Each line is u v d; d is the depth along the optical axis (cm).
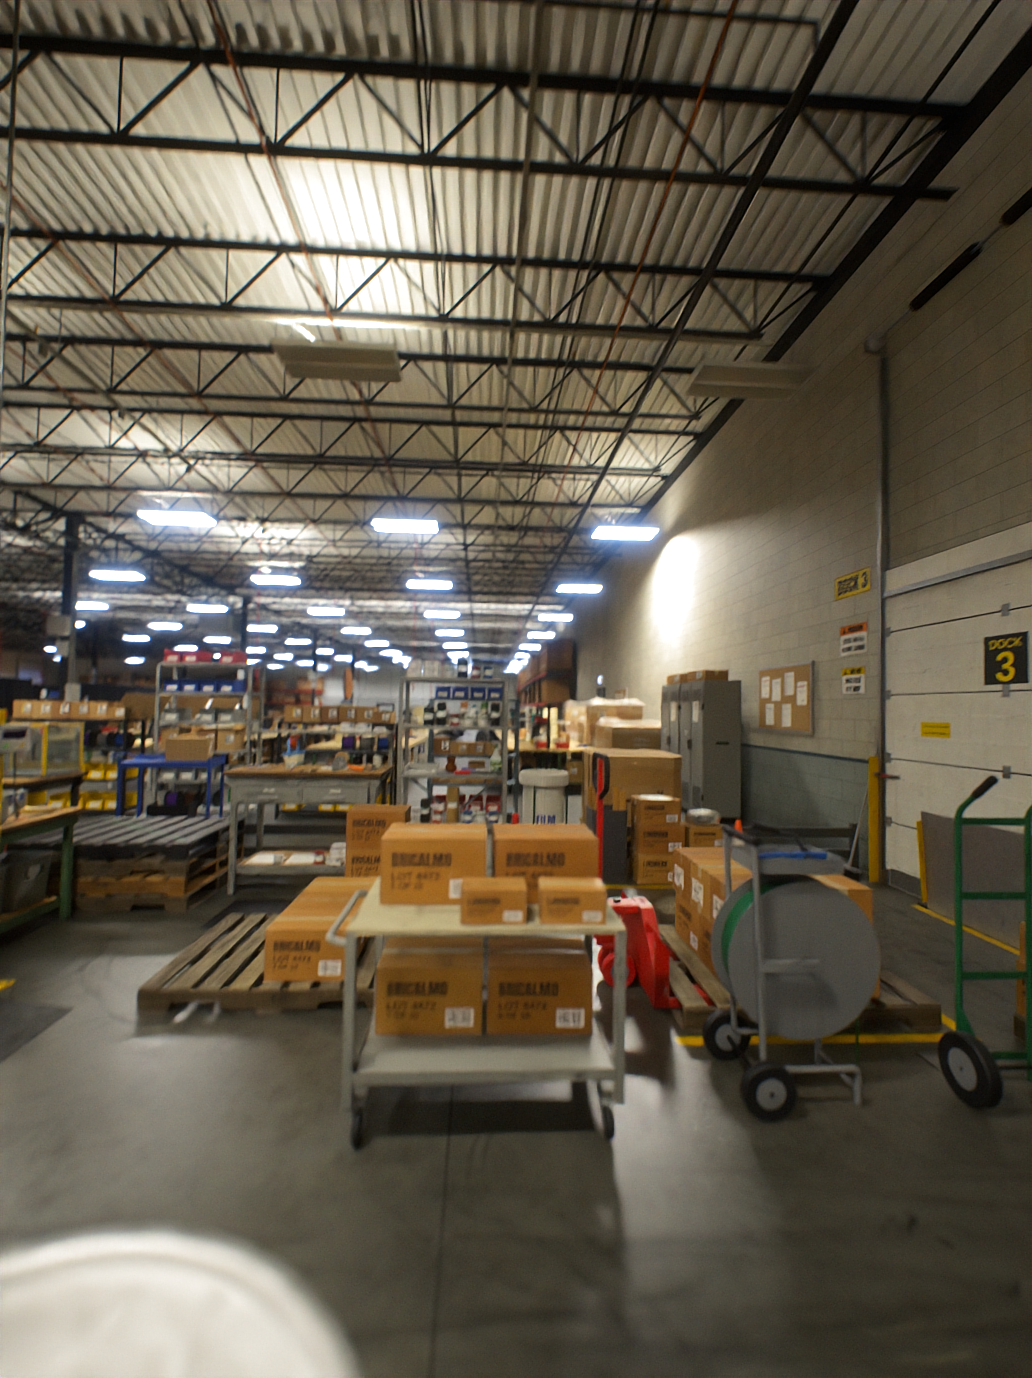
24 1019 267.3
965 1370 132.1
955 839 239.5
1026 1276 154.6
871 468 552.9
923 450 487.7
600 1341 136.9
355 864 401.3
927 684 468.6
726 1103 221.1
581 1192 179.1
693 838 504.9
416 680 487.7
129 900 411.4
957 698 438.8
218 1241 65.3
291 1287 60.3
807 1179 185.6
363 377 617.5
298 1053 248.3
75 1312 60.0
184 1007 284.3
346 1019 195.9
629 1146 198.4
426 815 484.7
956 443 453.6
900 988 290.7
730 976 224.0
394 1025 220.1
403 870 221.9
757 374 600.2
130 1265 64.8
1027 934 239.7
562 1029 222.2
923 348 489.8
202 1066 238.2
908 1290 150.3
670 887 492.2
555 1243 161.9
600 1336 138.0
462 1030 221.3
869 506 554.7
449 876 222.8
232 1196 175.5
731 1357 134.0
